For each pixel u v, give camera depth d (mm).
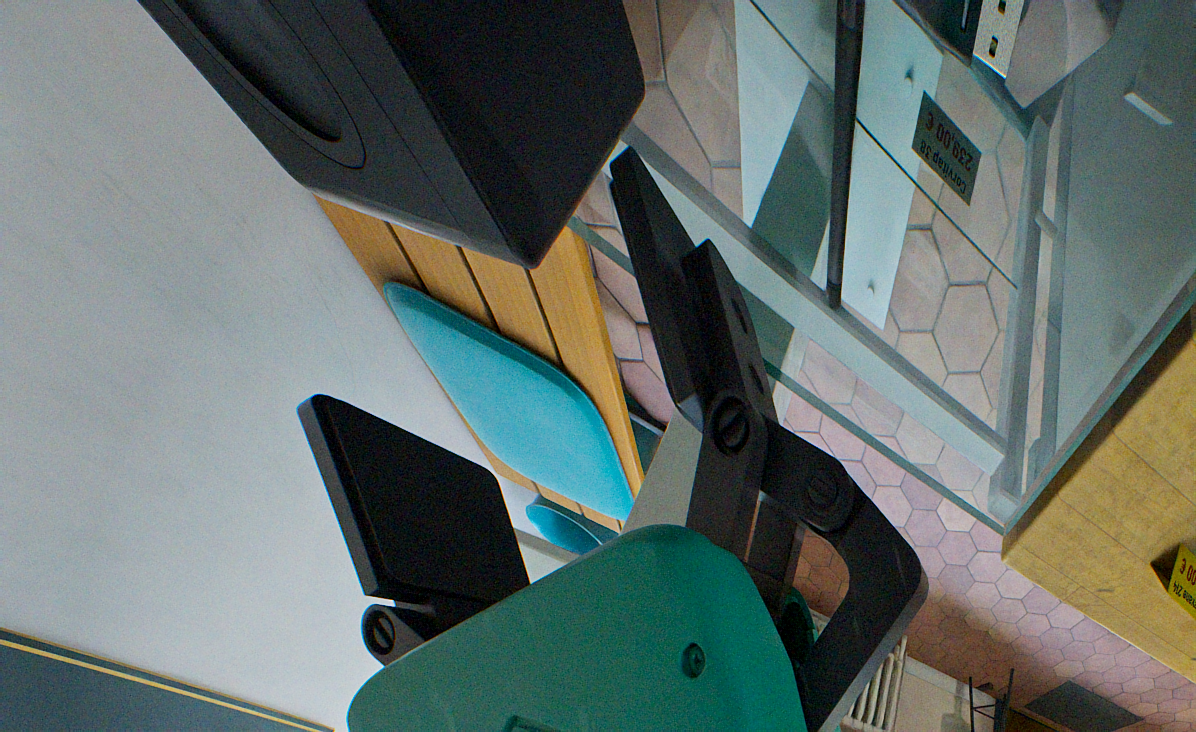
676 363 78
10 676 560
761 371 96
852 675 86
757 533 104
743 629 73
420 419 904
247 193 641
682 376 78
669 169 185
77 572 589
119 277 569
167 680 662
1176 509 255
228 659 726
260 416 691
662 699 71
